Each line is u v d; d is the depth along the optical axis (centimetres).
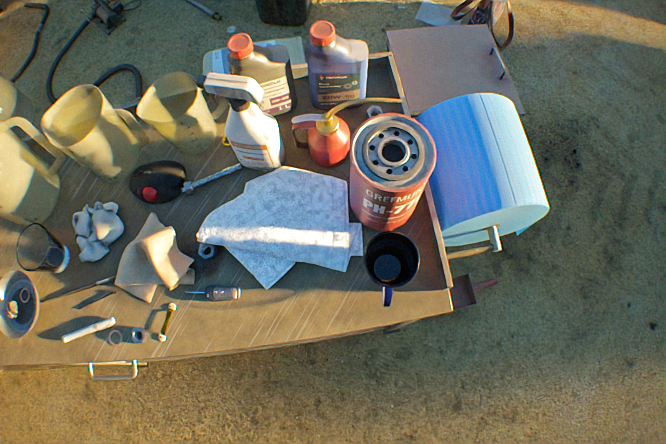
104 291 76.9
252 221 75.6
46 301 75.9
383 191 58.8
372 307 76.0
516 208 75.2
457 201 78.0
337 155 78.9
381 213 67.9
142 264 76.2
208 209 81.7
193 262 78.5
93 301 75.8
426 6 196.1
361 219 75.7
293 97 83.3
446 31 133.3
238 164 82.7
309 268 78.2
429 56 130.0
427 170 59.4
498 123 79.1
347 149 80.6
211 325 75.2
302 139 85.7
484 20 168.9
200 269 78.2
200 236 75.4
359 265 78.2
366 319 75.4
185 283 77.1
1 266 78.3
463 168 78.0
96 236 76.9
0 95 153.2
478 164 77.0
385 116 61.9
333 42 69.6
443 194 80.6
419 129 61.4
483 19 167.4
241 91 59.7
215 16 192.6
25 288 75.4
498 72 128.3
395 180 58.9
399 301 76.2
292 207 77.9
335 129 74.0
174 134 75.3
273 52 72.7
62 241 80.0
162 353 73.5
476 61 129.5
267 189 77.4
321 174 82.1
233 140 72.3
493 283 150.5
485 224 82.5
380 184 59.1
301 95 88.8
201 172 84.0
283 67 73.2
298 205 78.2
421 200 81.7
